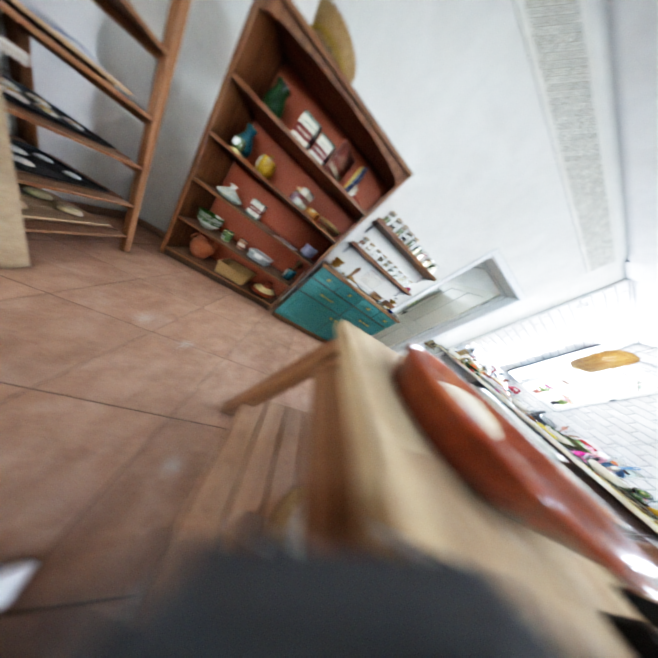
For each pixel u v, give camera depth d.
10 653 0.280
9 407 0.445
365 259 1.625
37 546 0.348
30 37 0.633
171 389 0.697
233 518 0.427
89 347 0.637
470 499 0.193
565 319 2.075
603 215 1.344
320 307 1.555
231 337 1.127
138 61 0.854
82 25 0.686
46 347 0.568
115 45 0.774
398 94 0.974
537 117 1.020
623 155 1.111
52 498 0.392
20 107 0.528
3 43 0.352
